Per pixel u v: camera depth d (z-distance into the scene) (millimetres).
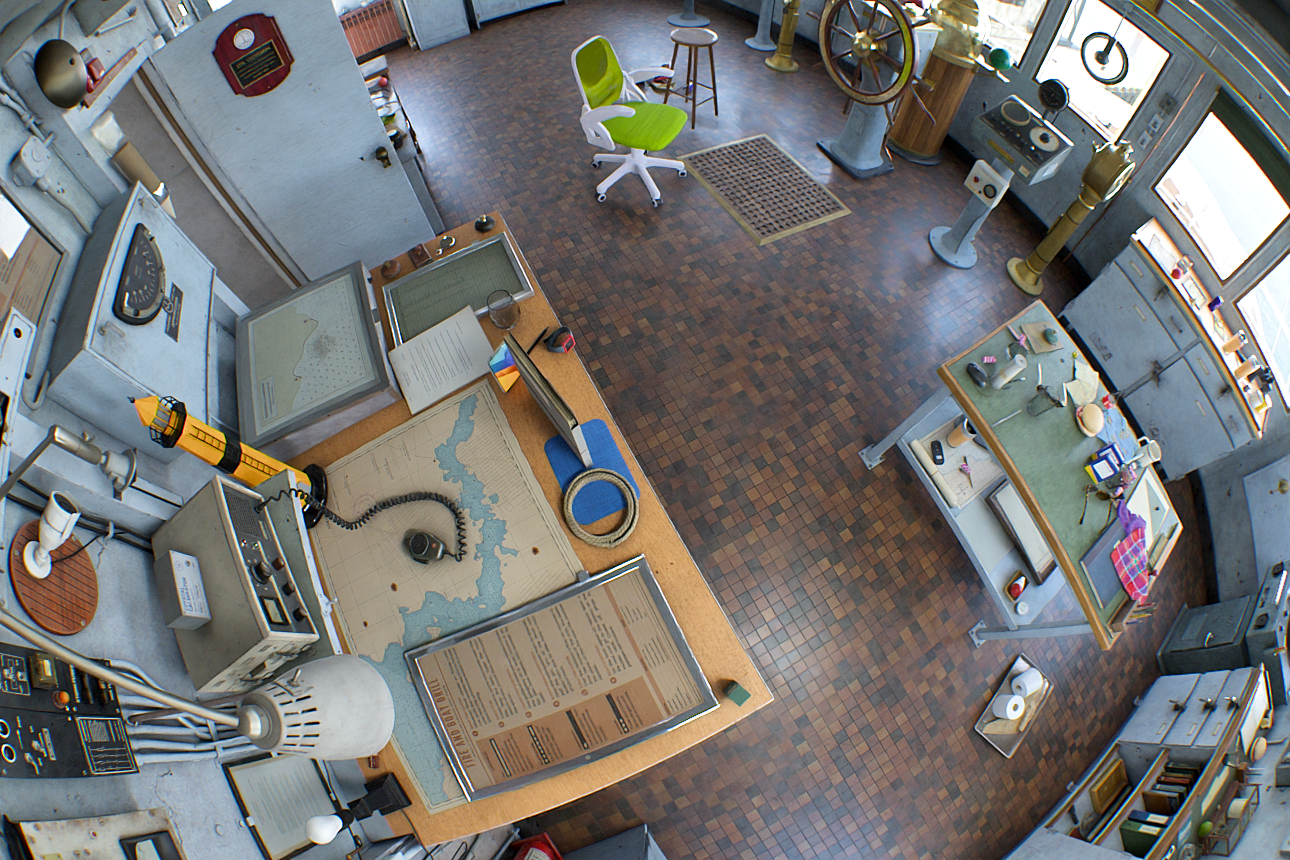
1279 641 737
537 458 1205
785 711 1778
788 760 1686
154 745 414
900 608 1934
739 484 2195
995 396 1411
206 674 560
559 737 928
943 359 2455
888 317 2568
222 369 1229
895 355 2465
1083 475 1282
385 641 1011
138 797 320
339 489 1166
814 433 2289
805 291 2638
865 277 2687
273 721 390
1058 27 1787
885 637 1885
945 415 1997
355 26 3738
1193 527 1928
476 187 3062
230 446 817
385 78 2504
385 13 3800
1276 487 1214
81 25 423
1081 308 2353
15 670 203
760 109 3429
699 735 933
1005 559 1715
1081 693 1644
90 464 516
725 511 2146
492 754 906
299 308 1302
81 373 511
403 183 2140
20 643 248
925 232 2866
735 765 1689
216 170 1484
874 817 1534
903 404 2345
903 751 1658
